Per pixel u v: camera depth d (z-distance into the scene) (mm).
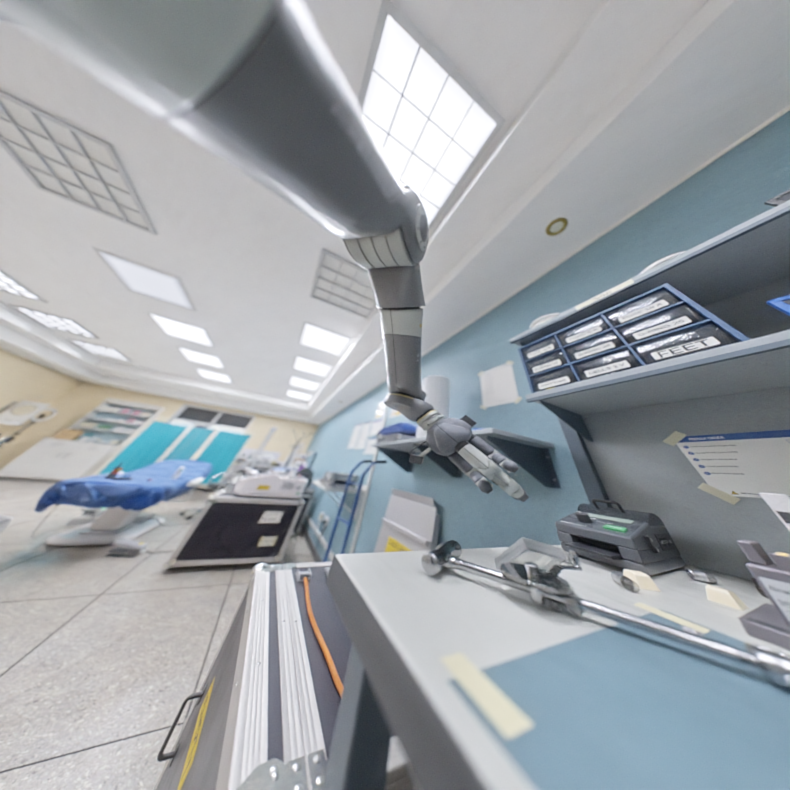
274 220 1425
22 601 1105
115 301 2452
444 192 1182
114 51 74
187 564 1535
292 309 2247
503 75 828
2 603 1078
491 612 186
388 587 207
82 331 3234
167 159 1184
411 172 1119
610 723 106
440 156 1051
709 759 96
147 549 1798
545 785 81
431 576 241
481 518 827
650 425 539
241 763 222
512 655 142
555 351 622
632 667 143
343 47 809
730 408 451
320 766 226
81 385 4871
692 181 775
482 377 1227
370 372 2733
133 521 2201
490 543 755
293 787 209
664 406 534
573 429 660
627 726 105
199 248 1686
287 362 3485
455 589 218
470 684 118
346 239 256
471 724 99
